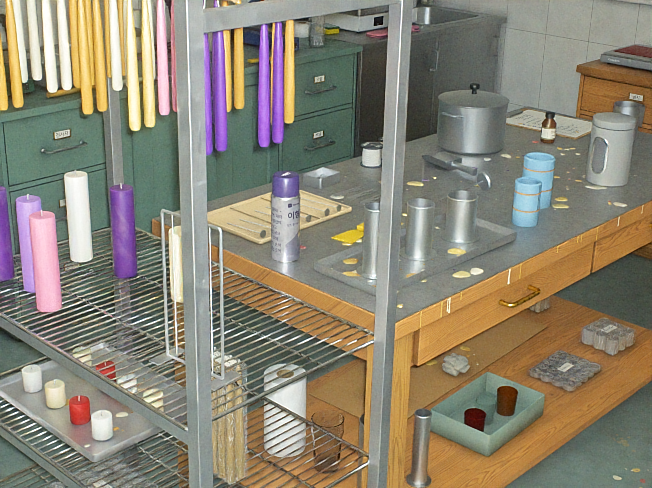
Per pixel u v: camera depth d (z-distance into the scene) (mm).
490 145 3110
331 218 2586
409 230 2340
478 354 3333
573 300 4203
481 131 3084
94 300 4010
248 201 2674
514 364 3284
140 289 4166
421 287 2215
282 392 2697
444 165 2958
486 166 3021
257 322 3954
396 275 1928
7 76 3627
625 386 3170
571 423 2965
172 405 2270
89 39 2131
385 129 1821
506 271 2321
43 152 3603
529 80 5471
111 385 1812
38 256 2017
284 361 3671
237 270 2375
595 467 3102
